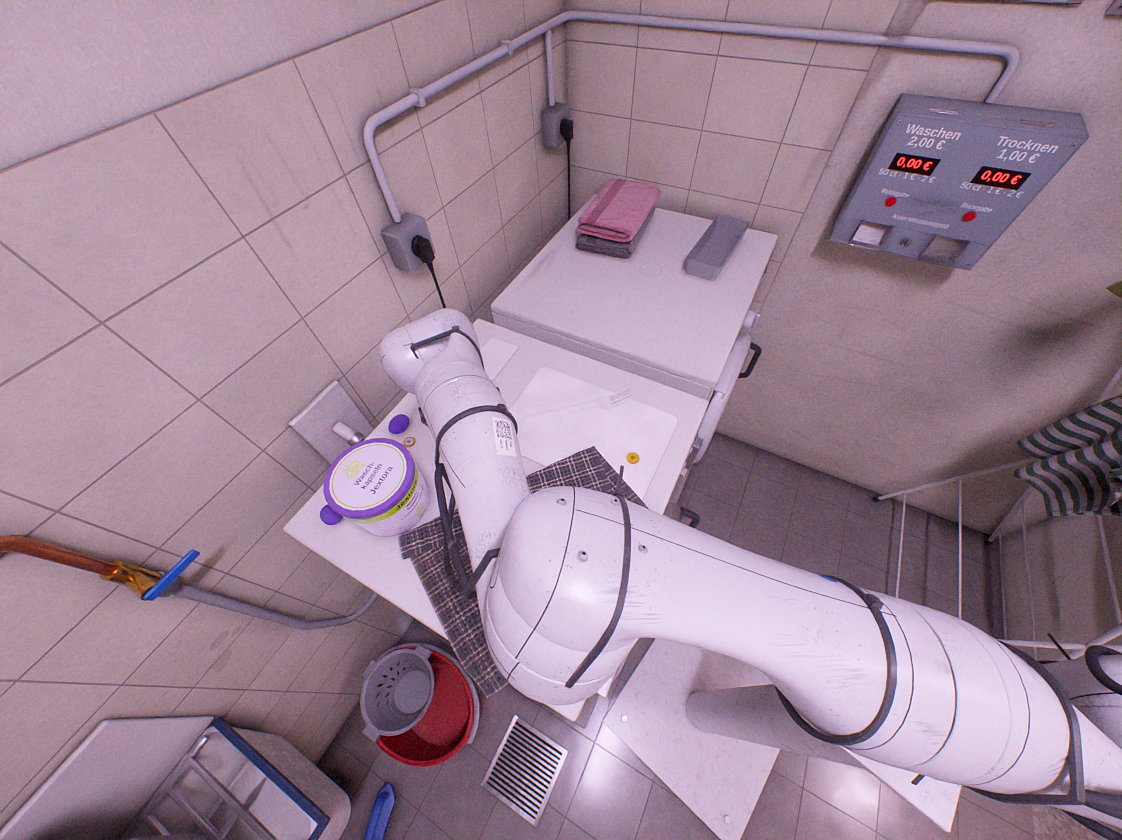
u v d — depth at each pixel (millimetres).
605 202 1094
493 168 1000
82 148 427
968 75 798
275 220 615
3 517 477
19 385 450
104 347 499
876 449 1580
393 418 806
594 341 935
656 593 193
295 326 704
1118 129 762
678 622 190
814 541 1644
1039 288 988
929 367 1252
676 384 910
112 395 523
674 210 1259
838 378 1429
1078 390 1108
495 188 1034
